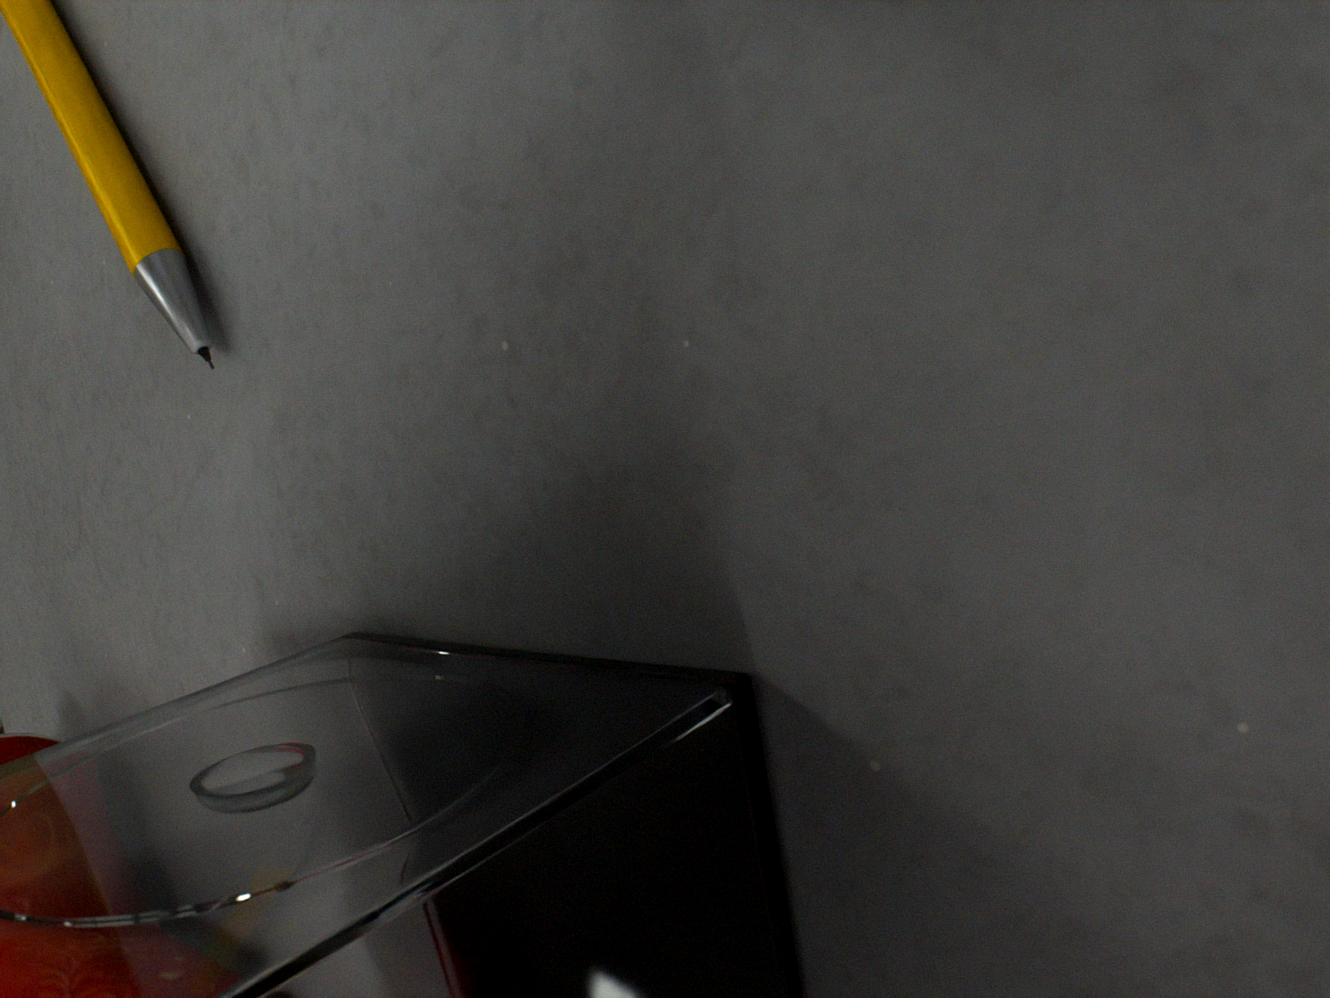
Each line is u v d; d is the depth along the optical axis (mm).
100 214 182
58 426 222
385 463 137
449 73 112
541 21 101
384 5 116
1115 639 78
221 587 181
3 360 241
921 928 97
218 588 182
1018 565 83
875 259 84
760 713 104
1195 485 72
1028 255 76
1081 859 84
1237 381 68
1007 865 89
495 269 114
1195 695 75
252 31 135
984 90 75
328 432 144
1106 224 72
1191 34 64
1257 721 72
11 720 328
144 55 158
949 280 81
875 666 94
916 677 91
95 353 197
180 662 204
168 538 192
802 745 102
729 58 88
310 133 131
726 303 95
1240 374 68
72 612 247
